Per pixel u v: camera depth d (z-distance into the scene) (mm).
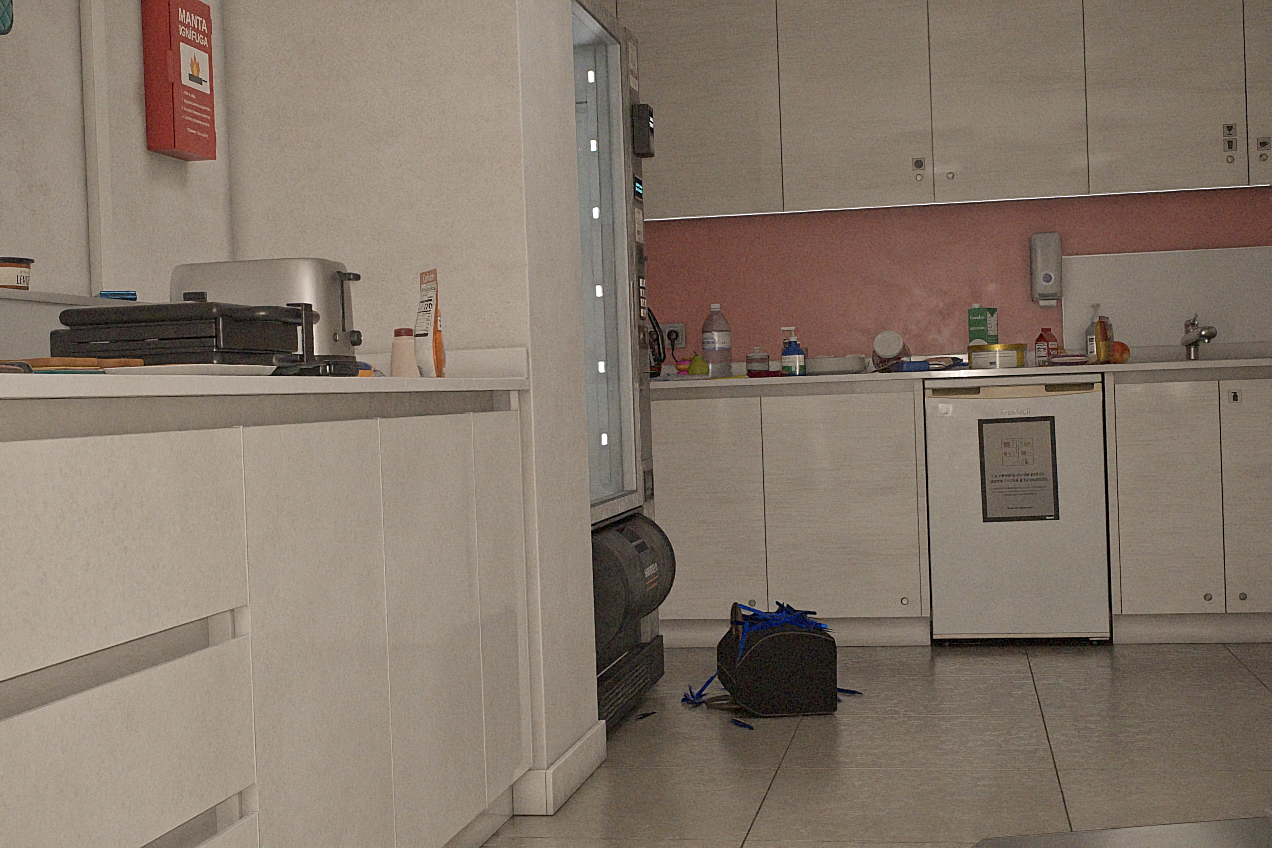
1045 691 4545
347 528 2419
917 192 5619
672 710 4473
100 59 2934
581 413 3830
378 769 2512
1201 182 5449
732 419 5475
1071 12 5513
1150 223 5796
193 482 1939
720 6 5728
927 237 5938
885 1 5624
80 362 2063
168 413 1994
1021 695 4500
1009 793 3434
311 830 2250
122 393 1740
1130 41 5481
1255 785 3424
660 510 5526
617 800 3500
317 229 3471
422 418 2774
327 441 2354
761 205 5717
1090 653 5145
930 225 5935
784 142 5698
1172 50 5457
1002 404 5302
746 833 3201
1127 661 4975
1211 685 4540
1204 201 5761
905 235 5952
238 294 2604
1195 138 5450
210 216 3407
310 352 2372
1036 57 5537
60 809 1631
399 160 3435
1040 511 5286
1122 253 5799
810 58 5675
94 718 1701
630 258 4605
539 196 3508
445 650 2855
